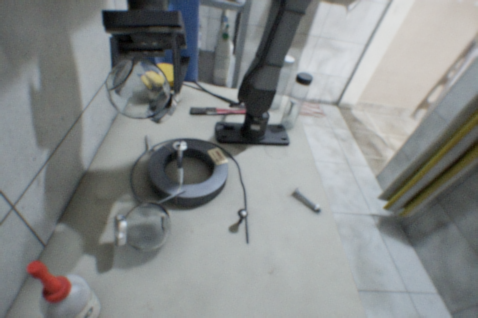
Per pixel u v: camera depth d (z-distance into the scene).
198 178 0.522
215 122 0.666
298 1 0.418
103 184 0.473
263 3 1.863
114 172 0.497
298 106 2.378
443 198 1.298
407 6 1.860
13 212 0.312
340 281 0.414
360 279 1.261
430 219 1.358
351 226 1.487
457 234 1.211
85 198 0.446
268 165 0.583
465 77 1.254
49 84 0.356
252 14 1.914
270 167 0.579
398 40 2.066
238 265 0.406
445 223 1.274
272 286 0.391
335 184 1.716
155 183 0.460
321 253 0.445
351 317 0.377
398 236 1.489
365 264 1.325
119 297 0.347
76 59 0.419
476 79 1.202
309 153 0.638
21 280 0.340
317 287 0.401
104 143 0.548
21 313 0.318
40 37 0.329
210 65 1.543
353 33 2.022
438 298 1.257
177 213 0.456
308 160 0.618
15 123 0.301
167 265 0.388
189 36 0.947
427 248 1.358
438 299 1.253
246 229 0.452
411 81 2.328
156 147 0.565
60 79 0.380
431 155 1.196
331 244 0.461
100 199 0.450
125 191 0.470
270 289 0.387
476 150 1.045
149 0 0.333
